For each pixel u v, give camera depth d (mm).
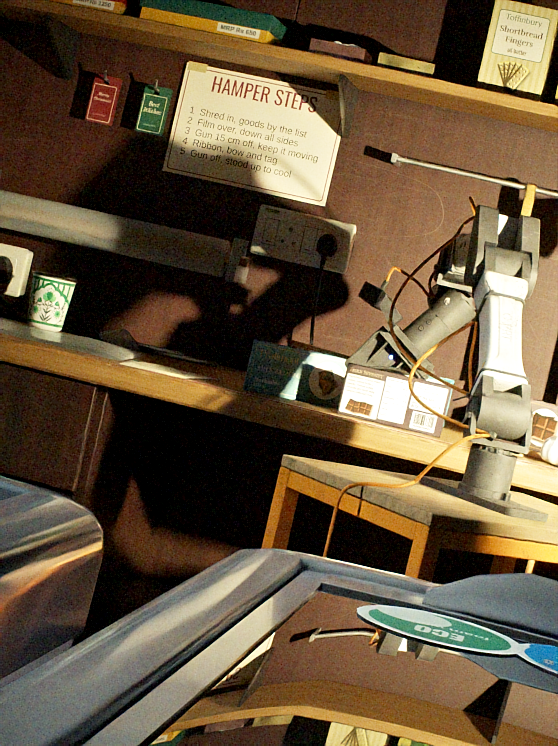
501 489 2378
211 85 3302
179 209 3325
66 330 3228
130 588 3195
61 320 3160
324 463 2441
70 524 1141
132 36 3216
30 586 1039
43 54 3362
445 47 3236
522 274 2550
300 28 3280
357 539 3260
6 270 3302
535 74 3071
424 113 3245
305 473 2389
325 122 3268
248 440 3289
